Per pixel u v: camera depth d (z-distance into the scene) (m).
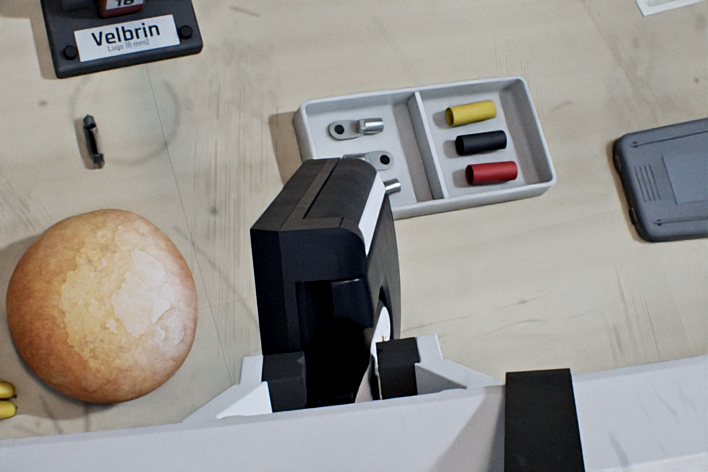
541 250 0.692
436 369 0.244
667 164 0.722
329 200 0.304
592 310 0.689
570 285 0.690
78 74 0.639
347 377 0.256
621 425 0.195
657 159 0.722
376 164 0.671
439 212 0.677
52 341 0.545
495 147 0.689
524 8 0.744
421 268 0.666
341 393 0.251
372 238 0.312
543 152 0.690
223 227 0.640
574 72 0.740
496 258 0.682
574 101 0.732
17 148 0.620
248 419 0.215
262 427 0.210
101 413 0.589
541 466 0.174
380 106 0.686
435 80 0.707
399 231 0.669
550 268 0.690
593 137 0.728
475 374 0.239
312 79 0.684
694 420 0.193
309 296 0.272
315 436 0.205
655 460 0.183
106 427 0.588
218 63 0.670
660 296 0.706
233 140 0.658
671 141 0.729
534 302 0.680
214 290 0.627
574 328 0.682
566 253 0.696
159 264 0.570
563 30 0.748
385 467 0.192
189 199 0.639
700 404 0.198
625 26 0.764
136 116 0.645
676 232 0.710
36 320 0.547
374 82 0.695
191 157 0.647
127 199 0.629
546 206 0.702
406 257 0.665
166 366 0.566
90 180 0.626
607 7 0.765
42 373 0.555
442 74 0.710
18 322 0.552
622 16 0.766
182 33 0.651
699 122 0.742
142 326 0.555
